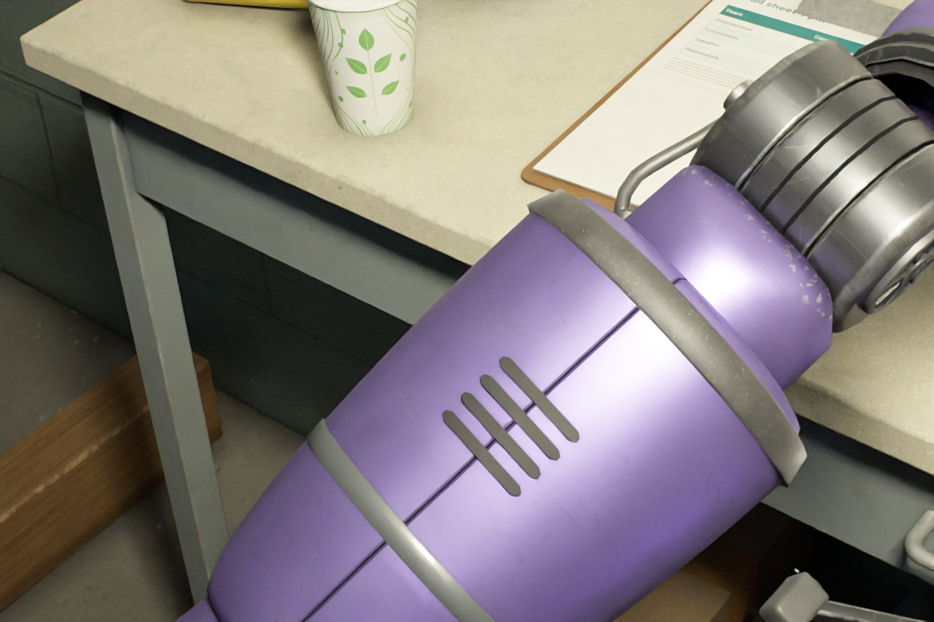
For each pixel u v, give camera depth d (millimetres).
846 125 683
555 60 1363
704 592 1678
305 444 700
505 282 674
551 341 655
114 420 2385
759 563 1713
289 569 668
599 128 1284
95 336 2727
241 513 2435
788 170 683
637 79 1328
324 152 1292
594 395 648
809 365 706
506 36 1392
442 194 1247
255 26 1426
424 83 1350
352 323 2314
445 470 655
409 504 656
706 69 1332
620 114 1296
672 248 681
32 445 2359
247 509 2440
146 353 1646
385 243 1346
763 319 675
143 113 1382
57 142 2540
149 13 1452
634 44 1373
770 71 692
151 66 1392
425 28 1408
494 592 653
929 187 672
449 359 669
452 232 1222
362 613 656
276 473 2488
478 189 1248
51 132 2536
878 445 1073
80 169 2539
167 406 1674
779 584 1781
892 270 683
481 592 653
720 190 691
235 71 1379
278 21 1429
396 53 1261
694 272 675
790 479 692
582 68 1353
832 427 1090
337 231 1376
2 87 2557
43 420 2595
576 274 661
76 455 2340
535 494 649
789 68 691
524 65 1360
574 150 1266
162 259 1586
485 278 684
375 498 660
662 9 1408
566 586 659
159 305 1605
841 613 850
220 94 1357
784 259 680
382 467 664
